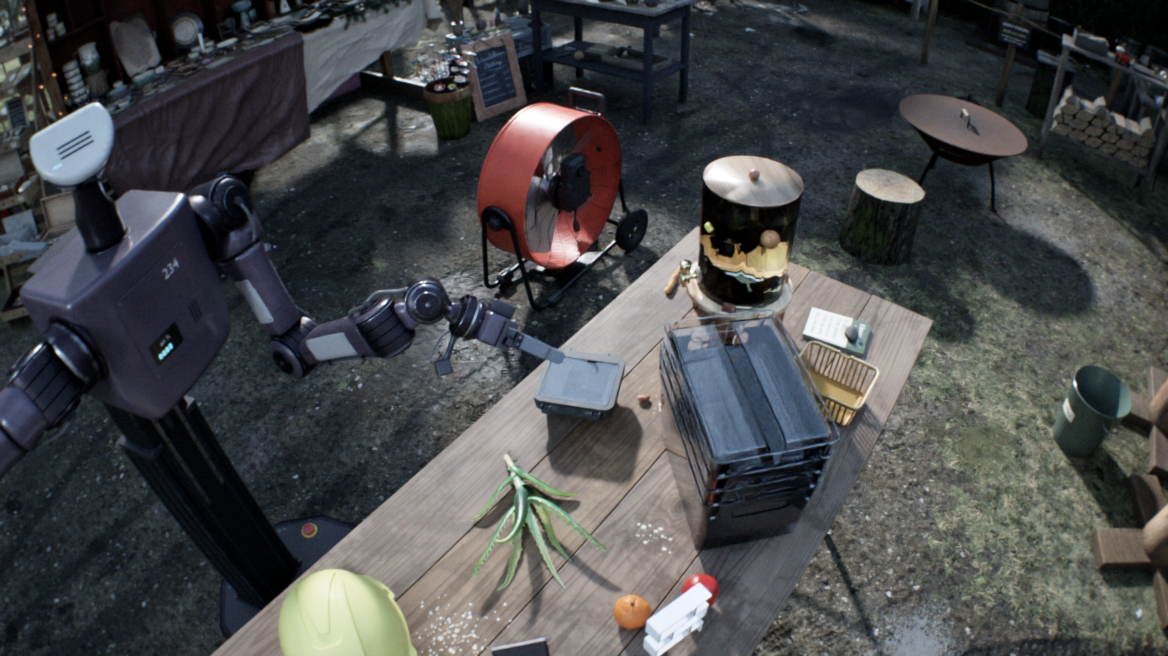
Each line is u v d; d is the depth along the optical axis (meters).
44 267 0.802
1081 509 1.936
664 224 3.298
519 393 1.451
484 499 1.248
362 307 1.013
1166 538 1.613
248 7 3.683
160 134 3.036
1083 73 5.694
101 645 1.634
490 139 4.064
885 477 2.135
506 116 4.319
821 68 5.037
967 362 2.525
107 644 1.641
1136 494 1.892
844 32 5.881
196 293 0.966
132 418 1.069
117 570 1.856
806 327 1.569
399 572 1.127
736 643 1.013
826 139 4.027
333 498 2.134
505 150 2.498
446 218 3.394
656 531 1.187
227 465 1.356
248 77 3.333
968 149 3.006
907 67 5.194
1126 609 1.608
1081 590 1.700
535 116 2.546
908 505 2.041
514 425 1.384
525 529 1.197
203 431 1.274
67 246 0.841
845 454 1.296
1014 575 1.790
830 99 4.535
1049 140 4.225
